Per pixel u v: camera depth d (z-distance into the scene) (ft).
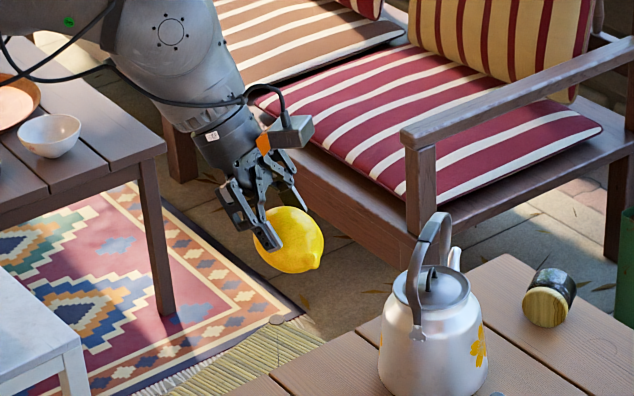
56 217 11.196
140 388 9.200
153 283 9.822
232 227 10.932
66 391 6.416
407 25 11.441
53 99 9.787
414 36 10.628
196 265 10.454
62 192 8.943
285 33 10.929
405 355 5.561
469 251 10.425
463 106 8.474
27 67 10.286
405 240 8.691
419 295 5.534
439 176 8.936
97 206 11.308
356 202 9.049
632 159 9.641
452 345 5.507
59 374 6.401
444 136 8.330
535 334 6.086
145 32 4.621
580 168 9.273
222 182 11.563
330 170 9.416
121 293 10.189
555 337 6.059
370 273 10.250
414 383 5.598
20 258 10.692
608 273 10.061
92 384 9.269
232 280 10.248
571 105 10.025
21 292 6.610
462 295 5.535
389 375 5.681
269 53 10.690
